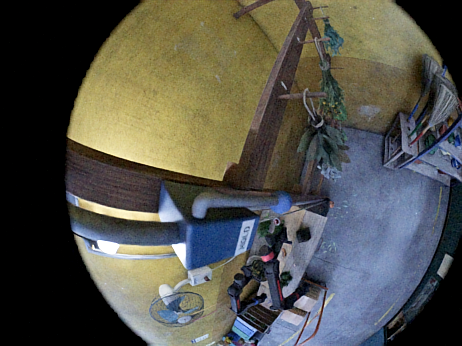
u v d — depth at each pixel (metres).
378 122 1.060
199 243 0.065
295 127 1.291
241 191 0.220
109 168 0.051
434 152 0.417
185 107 0.415
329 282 1.213
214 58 0.433
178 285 0.399
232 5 0.319
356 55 0.513
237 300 0.535
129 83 0.180
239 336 1.001
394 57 0.305
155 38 0.167
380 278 0.830
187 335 0.364
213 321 0.738
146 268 0.300
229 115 0.614
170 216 0.077
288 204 0.137
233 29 0.425
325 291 1.048
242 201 0.094
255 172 0.209
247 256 1.053
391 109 0.759
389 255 0.878
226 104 0.579
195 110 0.457
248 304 0.618
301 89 1.176
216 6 0.264
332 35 0.320
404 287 0.471
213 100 0.514
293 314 0.871
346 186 1.419
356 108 1.072
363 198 1.274
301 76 0.986
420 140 0.586
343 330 0.696
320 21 0.386
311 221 0.844
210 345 0.649
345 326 0.729
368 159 1.311
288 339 1.051
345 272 1.150
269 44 0.677
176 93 0.362
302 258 0.810
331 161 0.340
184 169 0.479
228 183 0.218
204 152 0.548
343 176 1.461
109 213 0.182
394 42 0.202
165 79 0.301
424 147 0.551
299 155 1.543
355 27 0.306
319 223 0.812
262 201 0.113
